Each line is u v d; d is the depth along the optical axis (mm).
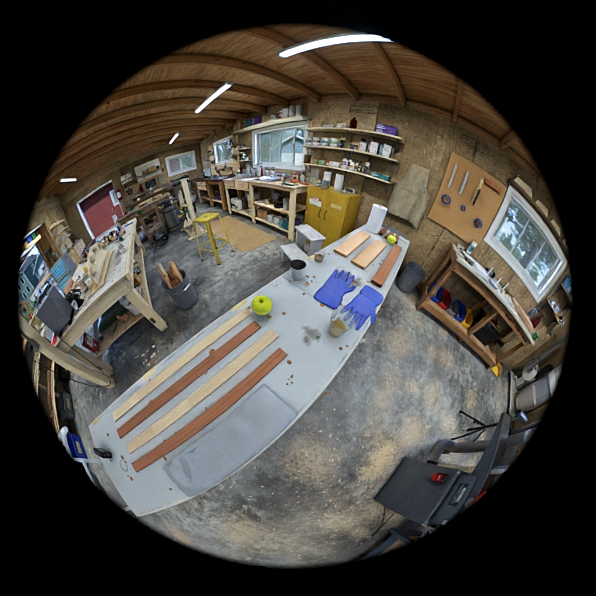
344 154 1495
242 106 1197
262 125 1670
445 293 1502
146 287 1365
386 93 504
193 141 2784
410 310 1632
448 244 1270
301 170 2067
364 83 459
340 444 771
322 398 1020
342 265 796
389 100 582
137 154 1803
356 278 735
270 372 433
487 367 951
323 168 1834
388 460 620
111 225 3955
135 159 1869
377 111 787
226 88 550
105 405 535
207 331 502
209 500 332
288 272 730
